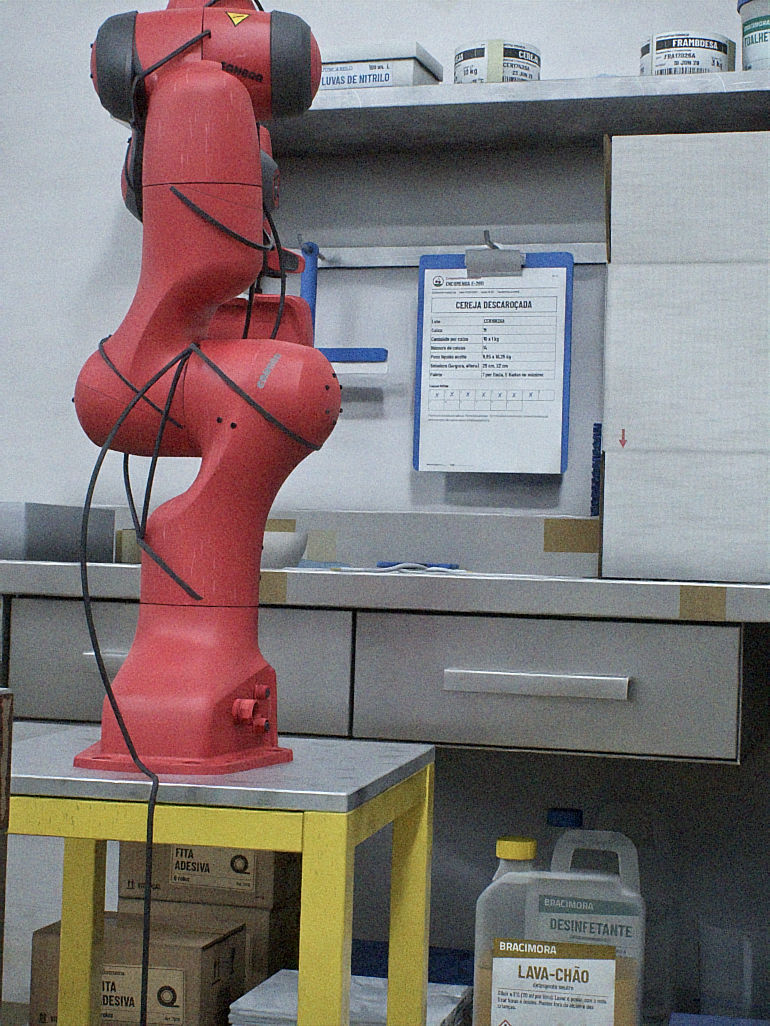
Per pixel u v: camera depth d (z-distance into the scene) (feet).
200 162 5.243
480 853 8.658
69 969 6.121
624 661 6.329
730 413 6.379
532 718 6.412
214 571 5.309
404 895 5.909
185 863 7.803
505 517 8.560
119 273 9.280
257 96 5.540
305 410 5.263
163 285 5.306
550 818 7.667
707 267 6.416
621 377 6.481
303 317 7.161
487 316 8.543
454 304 8.589
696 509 6.396
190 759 5.028
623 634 6.333
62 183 9.386
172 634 5.284
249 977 7.702
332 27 9.008
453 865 8.692
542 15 8.716
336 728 6.609
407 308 8.851
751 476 6.351
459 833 8.690
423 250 8.808
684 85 7.629
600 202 8.607
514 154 8.730
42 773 4.885
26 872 9.308
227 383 5.284
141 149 6.505
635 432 6.462
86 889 6.119
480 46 8.018
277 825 4.705
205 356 5.313
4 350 9.445
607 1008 6.502
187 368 5.337
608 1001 6.503
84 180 9.352
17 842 9.328
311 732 6.636
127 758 5.042
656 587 6.183
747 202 6.361
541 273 8.479
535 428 8.461
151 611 5.346
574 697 6.264
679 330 6.435
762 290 6.364
